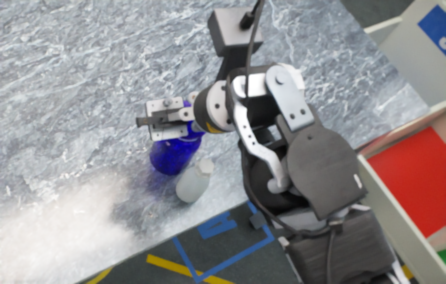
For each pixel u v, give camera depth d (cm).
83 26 78.8
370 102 84.8
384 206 121.6
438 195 130.5
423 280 119.0
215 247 145.2
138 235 63.4
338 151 37.6
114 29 80.0
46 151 66.4
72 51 75.8
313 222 37.1
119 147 69.3
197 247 143.9
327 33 91.2
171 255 140.9
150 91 75.4
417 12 134.6
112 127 70.6
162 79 77.0
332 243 36.3
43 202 62.8
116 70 75.9
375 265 36.8
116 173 67.1
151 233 64.0
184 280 138.1
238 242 147.6
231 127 46.2
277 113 40.3
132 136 70.6
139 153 69.5
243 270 143.6
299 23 90.8
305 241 37.3
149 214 65.2
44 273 58.5
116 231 63.0
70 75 73.5
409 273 151.5
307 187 36.1
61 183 64.6
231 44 42.2
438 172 134.5
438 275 114.4
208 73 79.8
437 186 132.0
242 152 41.4
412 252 118.9
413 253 118.7
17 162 64.7
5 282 57.0
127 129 71.0
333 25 92.7
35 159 65.5
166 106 52.1
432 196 129.9
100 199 64.7
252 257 146.2
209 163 60.5
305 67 85.5
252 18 41.8
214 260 143.1
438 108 124.5
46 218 61.8
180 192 65.9
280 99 37.5
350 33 92.7
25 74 71.8
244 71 40.0
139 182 67.2
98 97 72.7
